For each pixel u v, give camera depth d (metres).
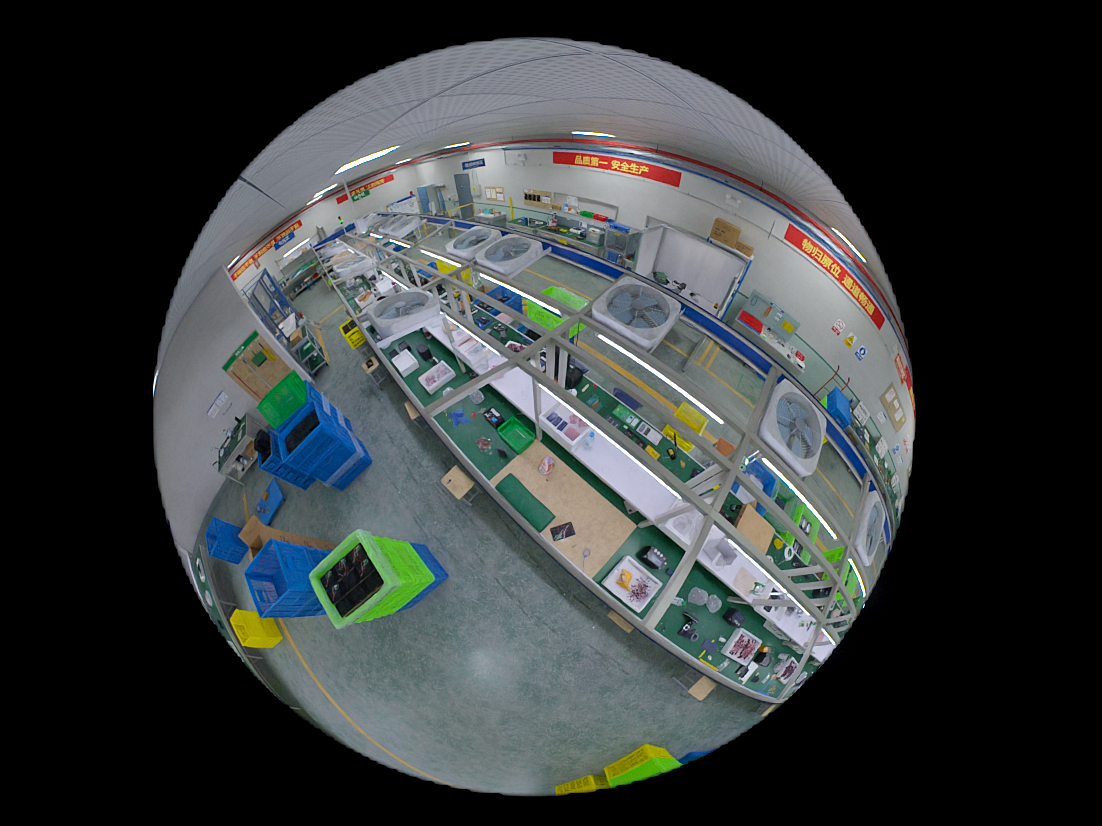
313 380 3.968
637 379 3.615
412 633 2.000
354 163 1.157
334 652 1.681
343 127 0.255
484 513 2.751
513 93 0.404
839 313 1.886
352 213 6.474
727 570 1.341
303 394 2.341
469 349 2.420
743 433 1.045
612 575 1.656
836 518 2.069
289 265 5.835
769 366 1.159
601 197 4.020
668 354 3.869
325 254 2.730
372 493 2.872
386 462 3.096
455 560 2.476
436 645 1.946
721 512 1.842
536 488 2.141
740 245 2.633
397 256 2.295
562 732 1.312
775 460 0.940
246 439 2.603
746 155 0.598
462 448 2.354
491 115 0.814
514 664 1.856
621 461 1.857
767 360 1.134
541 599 2.245
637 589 1.589
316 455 2.312
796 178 0.372
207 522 2.221
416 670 1.746
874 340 1.355
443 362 2.808
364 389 3.773
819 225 1.240
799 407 0.995
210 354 1.750
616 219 4.220
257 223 0.961
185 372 1.304
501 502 0.819
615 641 1.936
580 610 2.158
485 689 1.675
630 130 1.317
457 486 2.469
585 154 3.369
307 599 1.218
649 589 1.619
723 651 1.173
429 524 2.685
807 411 0.964
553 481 2.166
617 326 1.355
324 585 1.289
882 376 1.388
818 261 1.757
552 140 3.227
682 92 0.166
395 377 1.122
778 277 2.586
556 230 5.063
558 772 0.816
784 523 0.786
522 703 1.577
